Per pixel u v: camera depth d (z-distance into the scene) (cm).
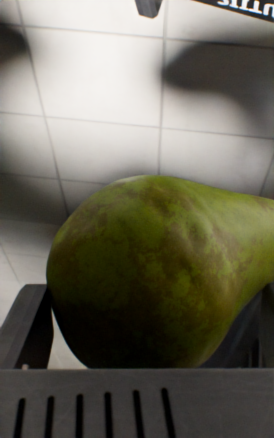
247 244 16.5
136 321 14.6
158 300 14.6
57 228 67.9
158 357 15.0
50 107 47.9
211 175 54.0
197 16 37.6
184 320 14.8
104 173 55.9
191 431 9.9
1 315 101.2
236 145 49.4
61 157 54.3
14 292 89.6
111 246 14.7
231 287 15.8
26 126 50.6
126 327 14.7
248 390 10.8
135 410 10.3
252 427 9.9
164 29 38.9
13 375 11.2
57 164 55.5
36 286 17.4
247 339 85.2
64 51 41.9
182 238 14.9
